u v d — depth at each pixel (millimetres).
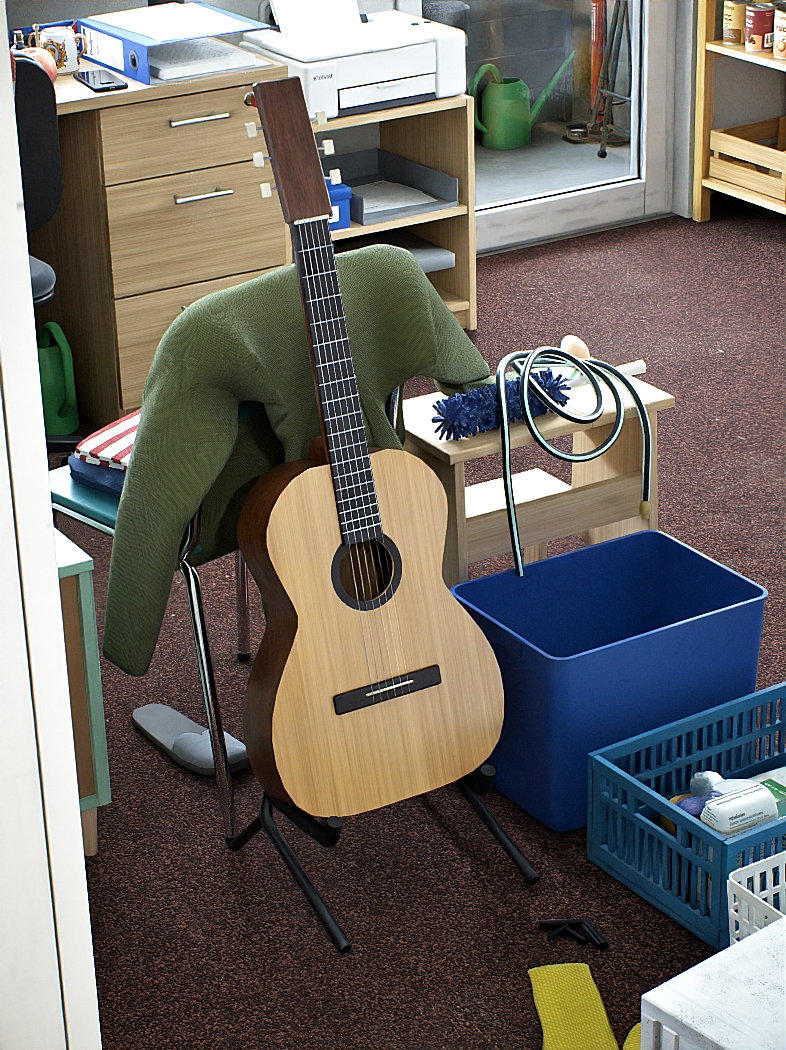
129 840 3498
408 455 3248
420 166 5506
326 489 3190
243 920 3295
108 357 4904
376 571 3342
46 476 1070
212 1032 3060
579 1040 3007
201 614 3385
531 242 6146
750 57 5931
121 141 4699
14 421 1052
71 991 1176
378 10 5601
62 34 4766
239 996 3131
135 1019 3090
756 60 5914
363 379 3360
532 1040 3025
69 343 5074
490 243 6052
